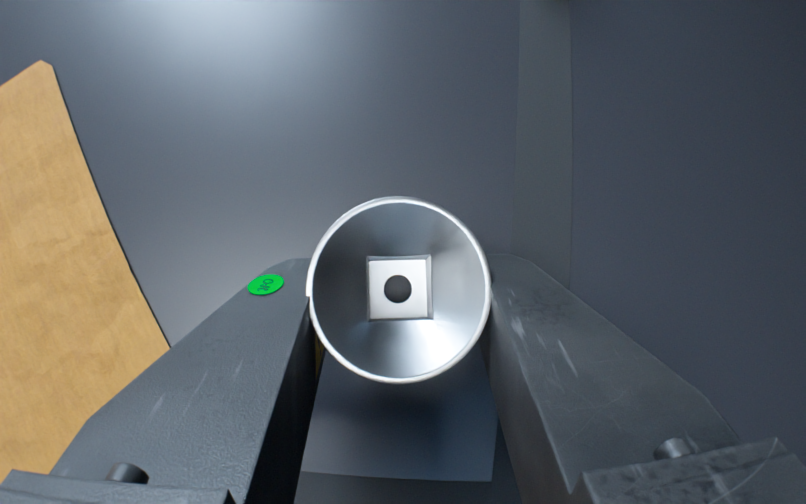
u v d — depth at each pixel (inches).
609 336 3.15
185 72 6.00
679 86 7.09
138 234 5.41
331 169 5.95
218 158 5.78
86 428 2.15
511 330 3.22
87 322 4.97
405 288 5.72
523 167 6.31
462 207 6.07
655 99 6.94
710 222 6.56
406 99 6.33
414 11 6.71
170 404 2.40
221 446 2.15
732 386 5.99
